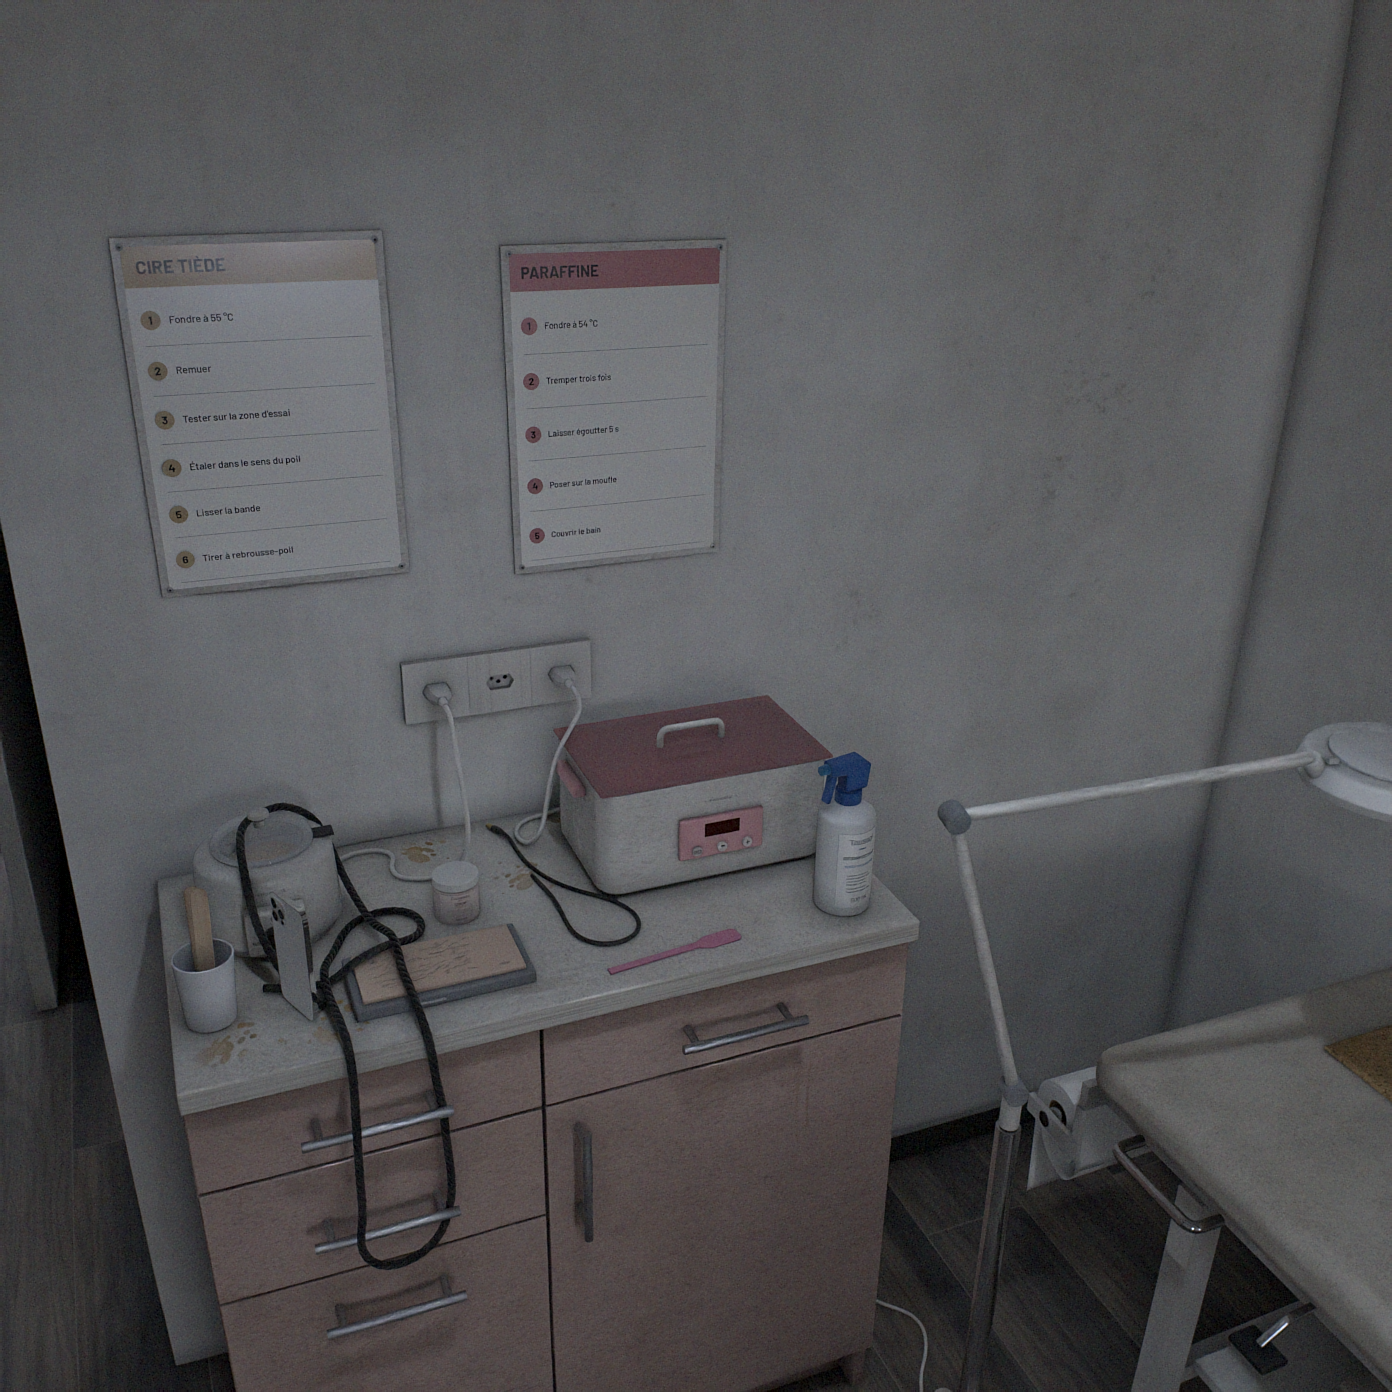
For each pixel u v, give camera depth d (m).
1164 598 2.291
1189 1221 1.661
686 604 1.950
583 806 1.784
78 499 1.592
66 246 1.486
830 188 1.791
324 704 1.802
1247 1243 1.670
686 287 1.763
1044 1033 2.607
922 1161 2.575
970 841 2.342
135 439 1.590
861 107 1.764
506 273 1.670
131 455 1.595
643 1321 1.862
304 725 1.803
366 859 1.860
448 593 1.807
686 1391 1.954
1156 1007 2.702
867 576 2.049
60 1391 2.078
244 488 1.652
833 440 1.937
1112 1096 1.815
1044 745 2.319
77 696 1.678
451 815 1.939
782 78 1.711
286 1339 1.639
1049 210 1.925
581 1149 1.699
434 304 1.657
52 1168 2.520
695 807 1.761
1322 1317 1.562
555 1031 1.612
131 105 1.457
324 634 1.765
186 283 1.542
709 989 1.678
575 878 1.821
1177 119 1.946
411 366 1.675
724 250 1.763
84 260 1.498
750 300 1.808
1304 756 1.377
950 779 2.270
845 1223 1.941
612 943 1.677
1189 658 2.367
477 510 1.777
